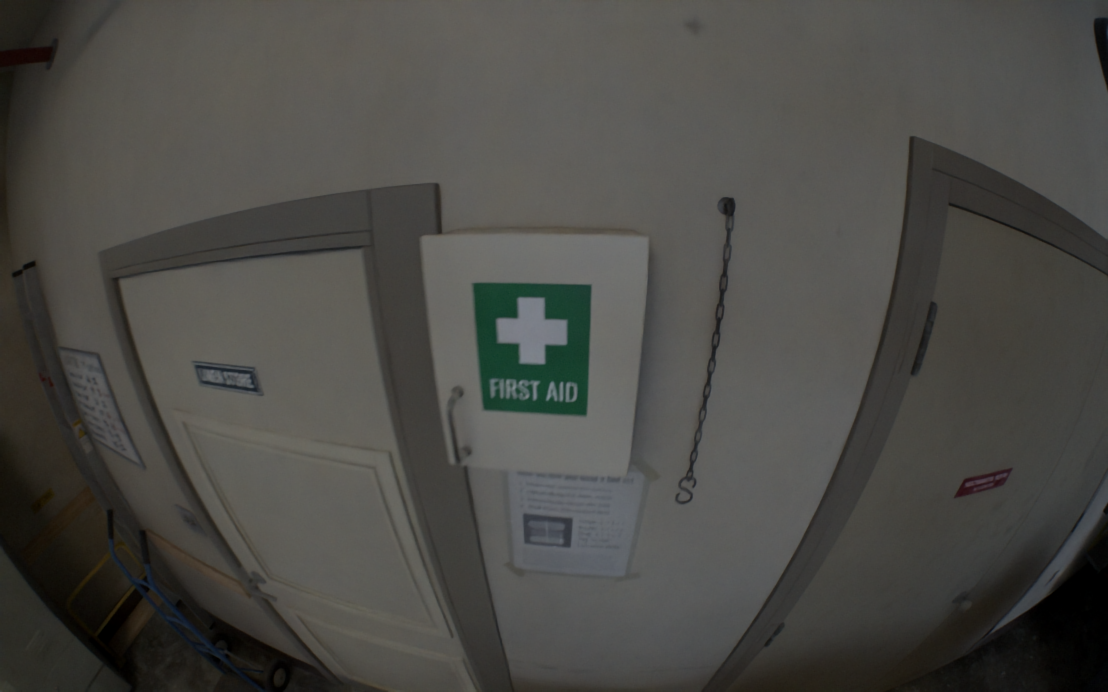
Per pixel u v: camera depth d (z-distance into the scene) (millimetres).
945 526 587
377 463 633
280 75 398
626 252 365
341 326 546
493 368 425
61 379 739
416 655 989
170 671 1000
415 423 577
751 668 845
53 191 484
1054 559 679
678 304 479
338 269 511
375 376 573
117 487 1003
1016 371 432
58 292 624
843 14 303
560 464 468
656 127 401
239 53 380
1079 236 297
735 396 520
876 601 701
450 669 1003
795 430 532
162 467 807
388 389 558
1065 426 451
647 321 492
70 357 713
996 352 428
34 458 770
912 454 520
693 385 520
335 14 363
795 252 436
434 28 372
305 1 352
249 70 393
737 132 391
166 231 493
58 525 833
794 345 482
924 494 553
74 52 312
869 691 1041
